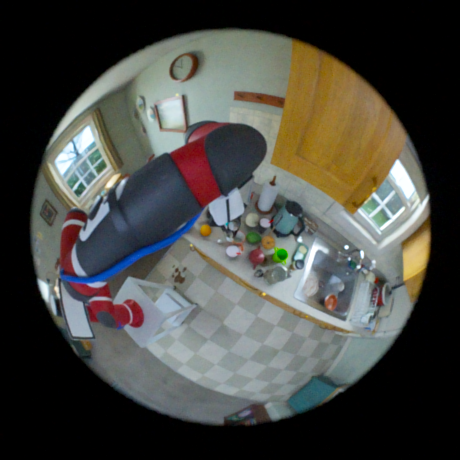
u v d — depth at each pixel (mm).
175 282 1449
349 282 676
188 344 1034
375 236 514
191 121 736
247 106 476
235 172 126
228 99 477
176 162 97
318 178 332
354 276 642
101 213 79
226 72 300
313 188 650
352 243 674
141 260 1556
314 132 230
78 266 69
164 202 100
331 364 583
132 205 88
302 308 572
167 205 103
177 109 660
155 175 91
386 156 92
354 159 196
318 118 188
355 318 444
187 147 100
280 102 344
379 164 131
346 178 260
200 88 447
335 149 223
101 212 79
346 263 695
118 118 769
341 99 88
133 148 1386
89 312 176
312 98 146
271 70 213
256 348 1034
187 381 649
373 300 440
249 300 1376
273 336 1113
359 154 172
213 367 861
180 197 106
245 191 717
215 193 134
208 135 102
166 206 103
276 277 673
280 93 323
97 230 77
